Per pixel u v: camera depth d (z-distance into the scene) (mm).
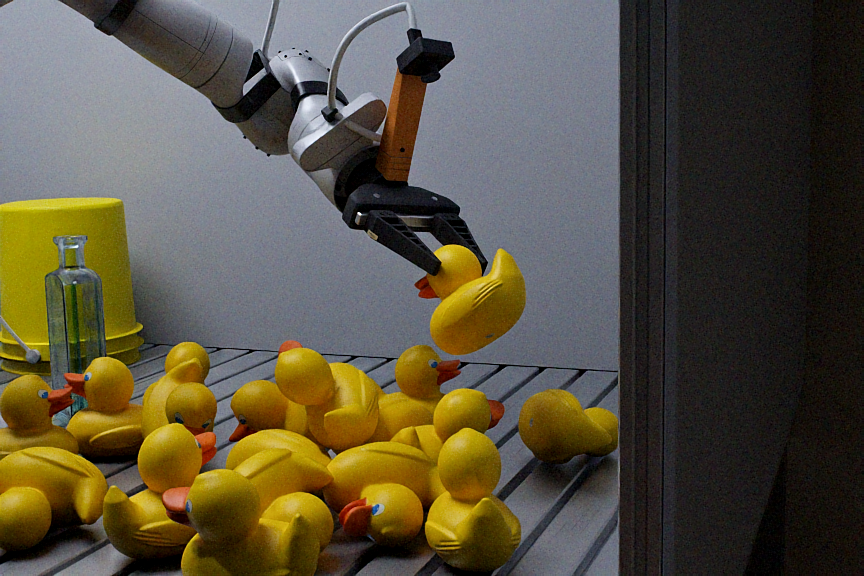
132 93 1558
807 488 1375
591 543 845
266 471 827
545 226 1386
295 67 1146
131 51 1549
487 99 1389
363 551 838
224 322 1558
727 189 643
